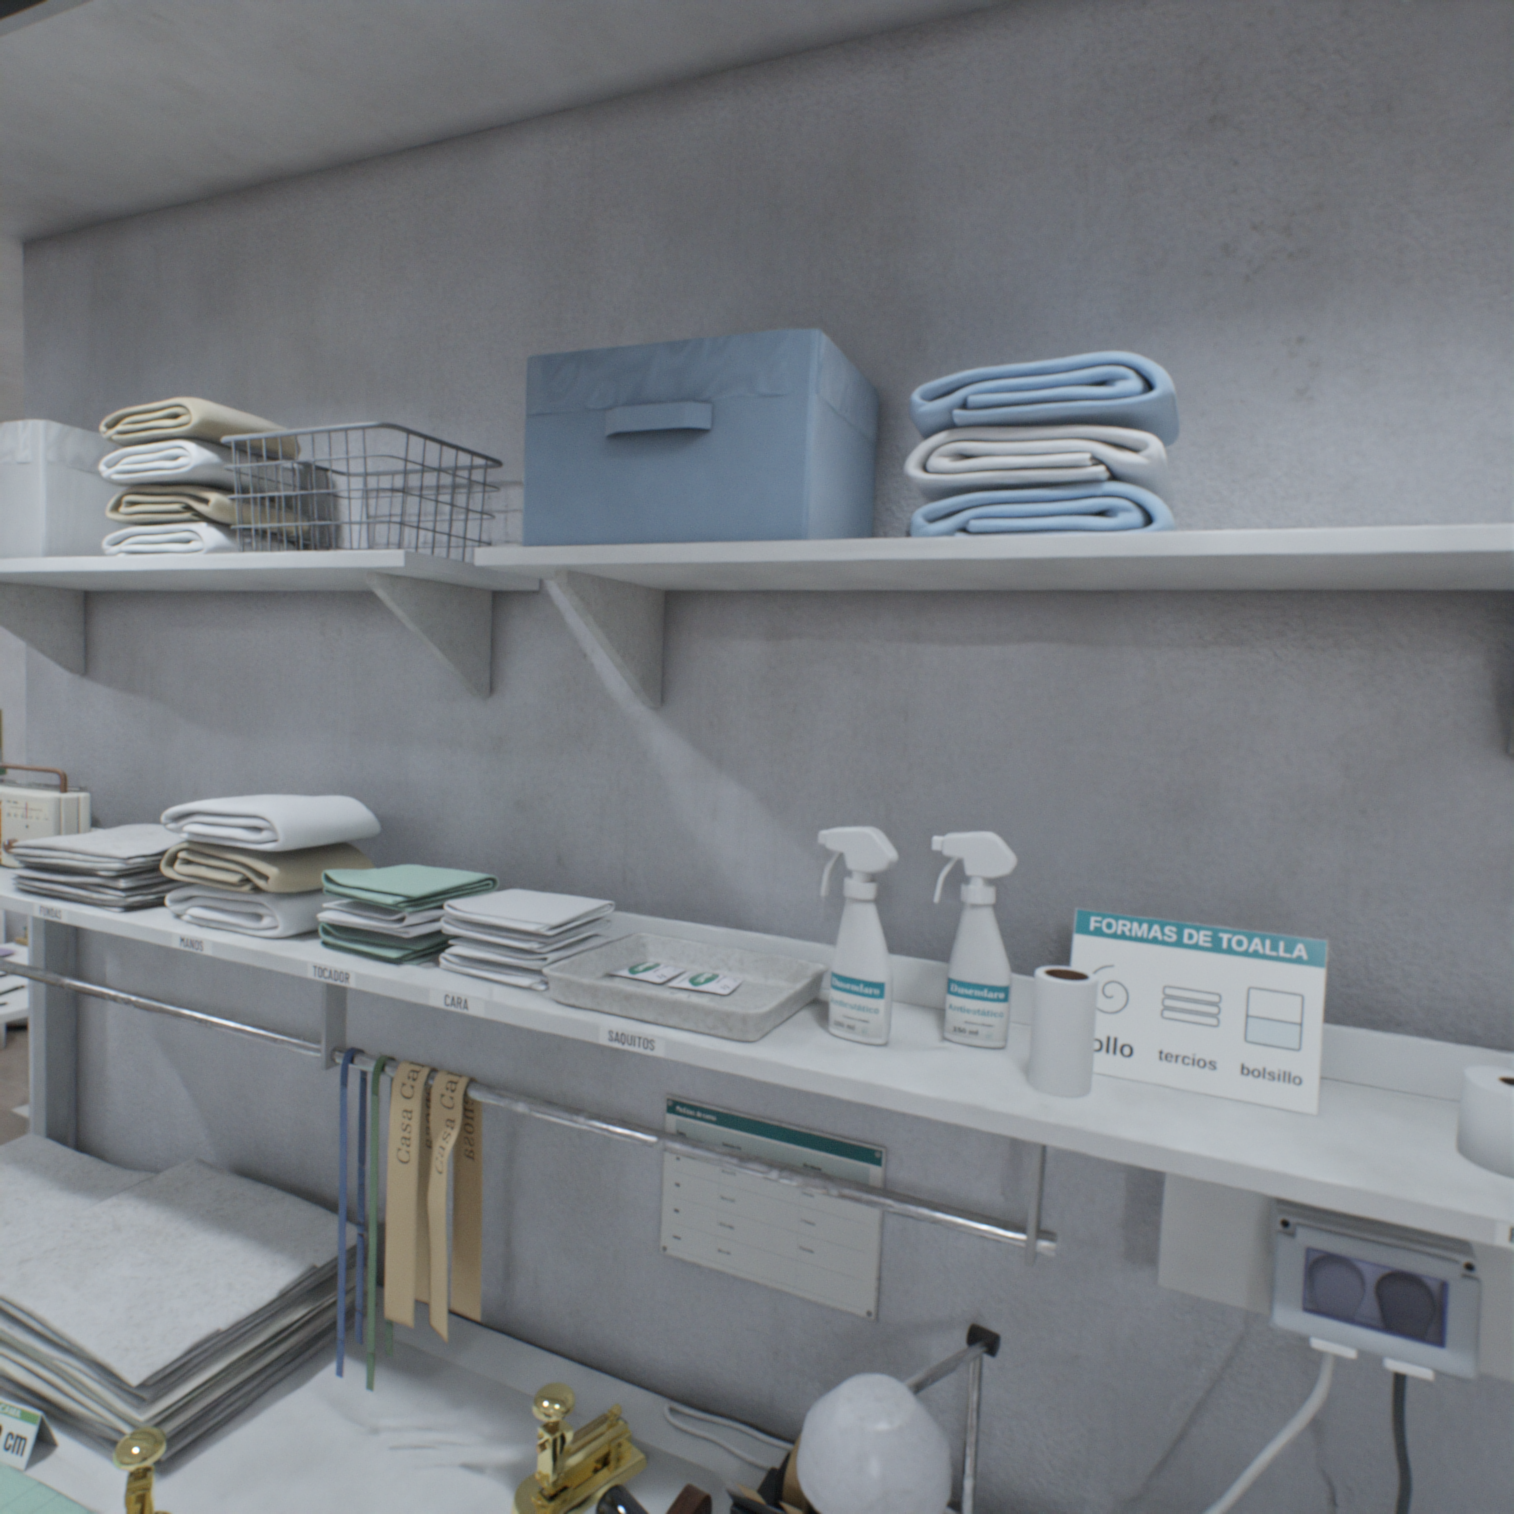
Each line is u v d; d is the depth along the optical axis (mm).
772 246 1191
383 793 1492
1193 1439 1050
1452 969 935
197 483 1380
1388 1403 973
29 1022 1899
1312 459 965
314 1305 1326
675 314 1250
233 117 1356
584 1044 1358
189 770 1674
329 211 1486
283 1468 1160
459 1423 1242
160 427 1341
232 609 1612
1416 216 921
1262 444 982
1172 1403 1058
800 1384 1242
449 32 1156
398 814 1481
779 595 1207
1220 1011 877
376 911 1190
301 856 1273
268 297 1547
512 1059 1411
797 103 1170
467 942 1137
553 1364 1356
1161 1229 865
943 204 1103
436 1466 1173
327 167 1480
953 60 1092
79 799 1567
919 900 1150
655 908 1300
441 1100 1122
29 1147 1686
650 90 1250
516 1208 1420
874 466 1125
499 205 1355
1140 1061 894
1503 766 912
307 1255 1356
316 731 1545
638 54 1181
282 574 1285
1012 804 1100
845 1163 1200
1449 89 906
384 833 1495
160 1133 1749
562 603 1341
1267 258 973
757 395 951
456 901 1138
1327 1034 918
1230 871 1011
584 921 1141
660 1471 1180
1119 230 1029
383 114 1333
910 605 1139
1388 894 954
